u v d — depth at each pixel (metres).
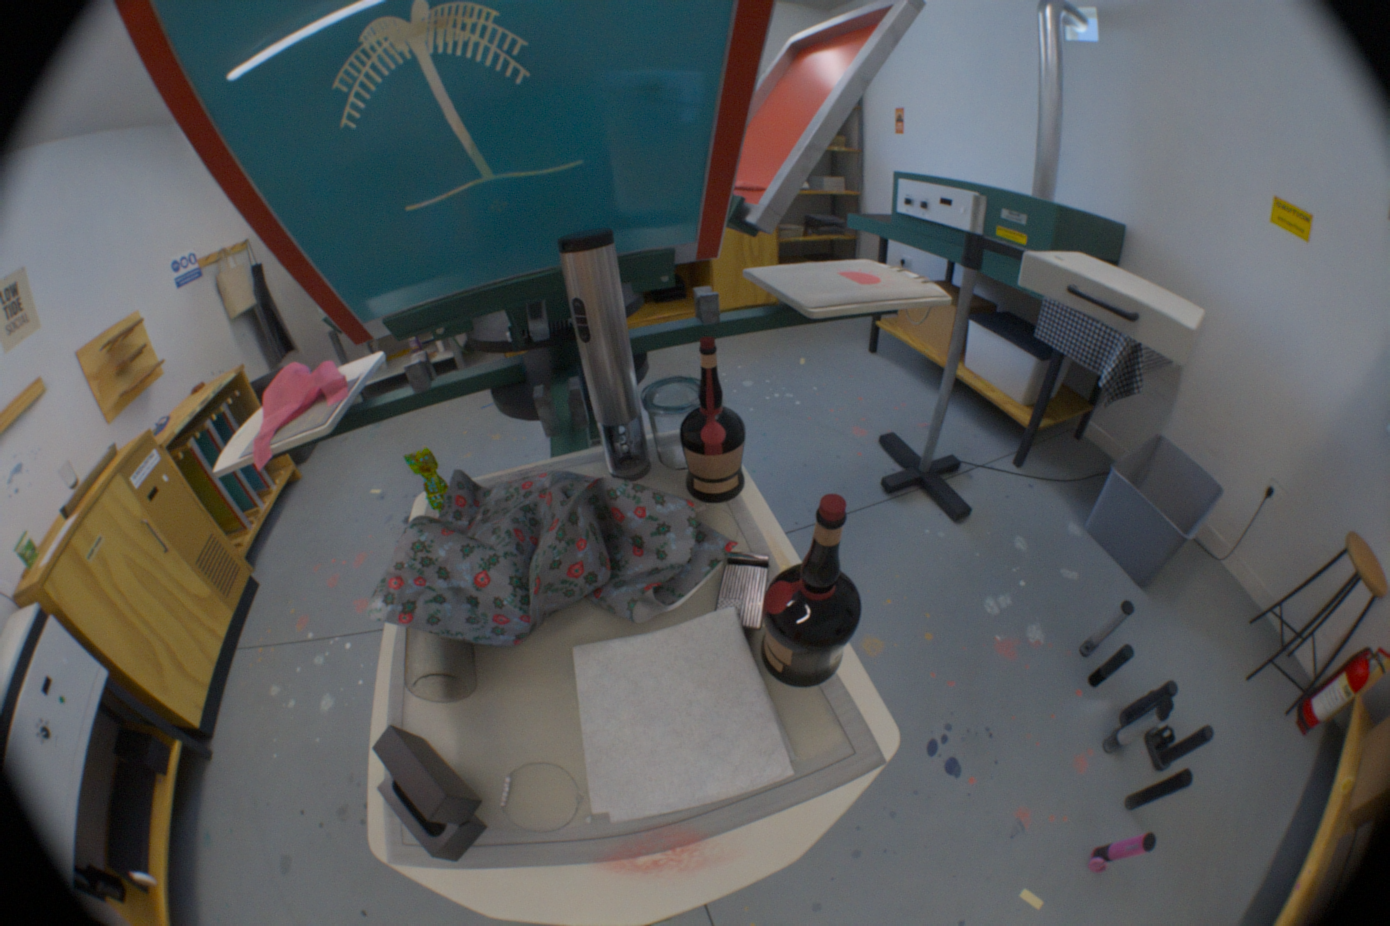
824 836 0.738
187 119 0.088
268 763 0.710
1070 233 1.148
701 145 0.361
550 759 0.241
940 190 1.552
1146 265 1.194
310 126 0.179
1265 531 0.785
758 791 0.223
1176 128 0.720
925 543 1.415
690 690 0.280
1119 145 1.047
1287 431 0.654
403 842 0.174
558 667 0.300
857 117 2.745
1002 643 1.066
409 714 0.257
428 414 2.410
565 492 0.400
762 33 0.248
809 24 2.397
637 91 0.285
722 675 0.285
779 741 0.241
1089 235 1.178
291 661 1.047
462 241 0.377
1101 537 1.257
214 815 0.452
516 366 0.899
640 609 0.340
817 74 0.693
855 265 1.155
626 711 0.268
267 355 2.208
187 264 1.222
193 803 0.433
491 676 0.291
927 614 1.194
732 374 2.465
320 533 1.599
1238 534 0.935
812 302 0.883
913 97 2.128
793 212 3.490
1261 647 0.650
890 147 2.573
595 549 0.336
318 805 0.667
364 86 0.179
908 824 0.724
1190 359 1.105
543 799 0.218
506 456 1.987
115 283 0.635
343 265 0.326
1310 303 0.425
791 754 0.238
